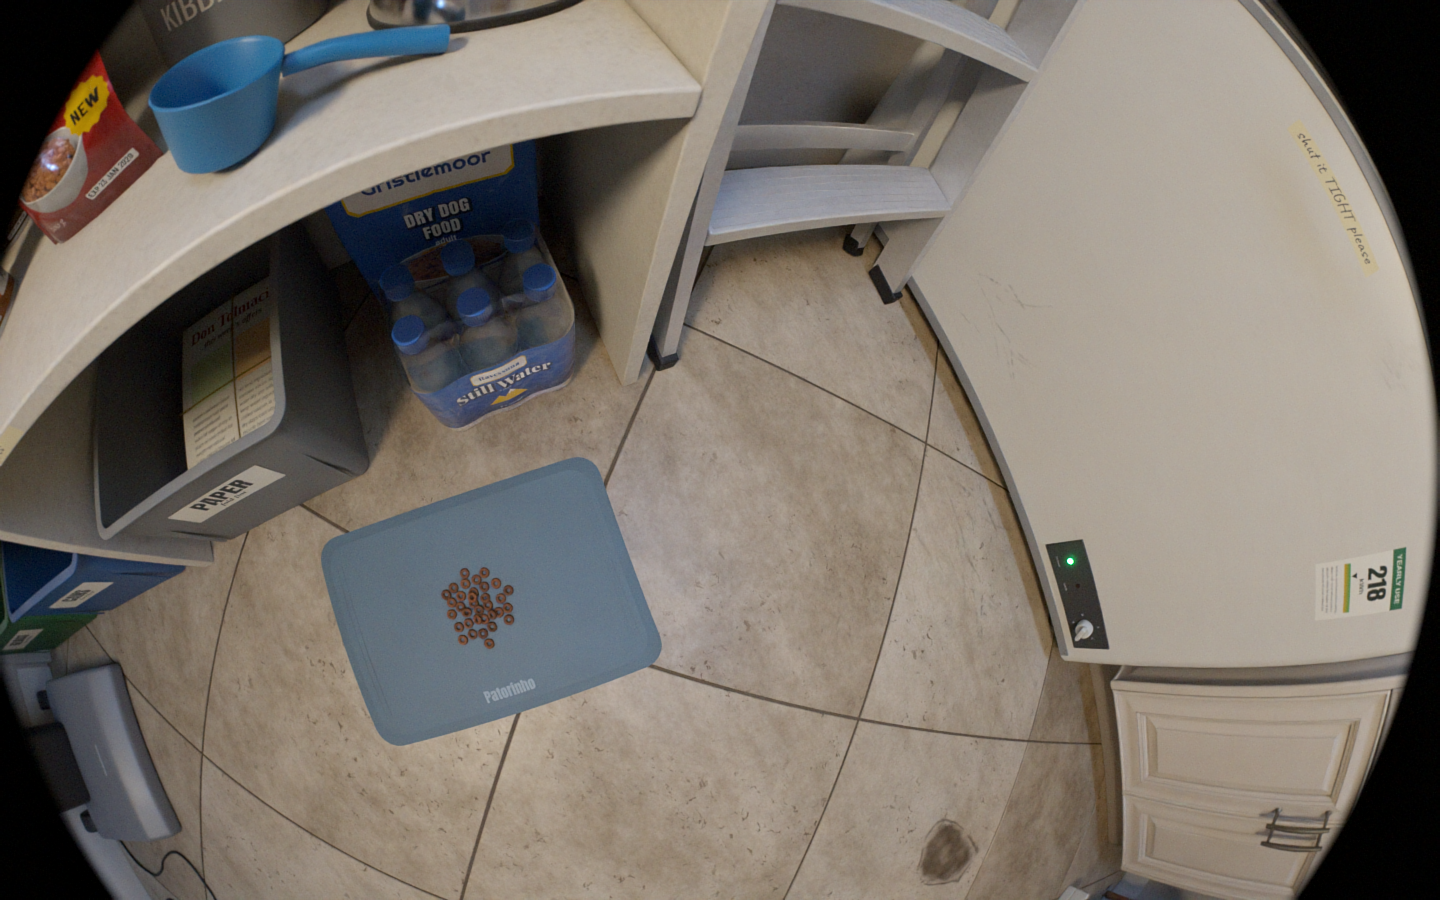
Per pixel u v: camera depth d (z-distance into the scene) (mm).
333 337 456
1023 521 673
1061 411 547
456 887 383
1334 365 150
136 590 301
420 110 145
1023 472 648
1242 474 299
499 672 480
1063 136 365
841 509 646
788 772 538
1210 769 370
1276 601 255
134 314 98
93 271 76
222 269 346
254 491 341
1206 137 201
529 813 444
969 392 699
